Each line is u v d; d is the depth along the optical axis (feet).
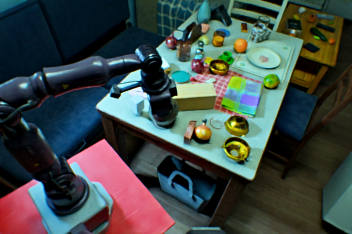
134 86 1.987
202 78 4.460
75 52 5.969
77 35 5.823
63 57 5.772
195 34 5.086
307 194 5.799
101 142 3.858
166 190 5.477
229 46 5.156
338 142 6.834
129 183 3.458
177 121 3.794
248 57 4.830
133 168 5.950
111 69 1.668
